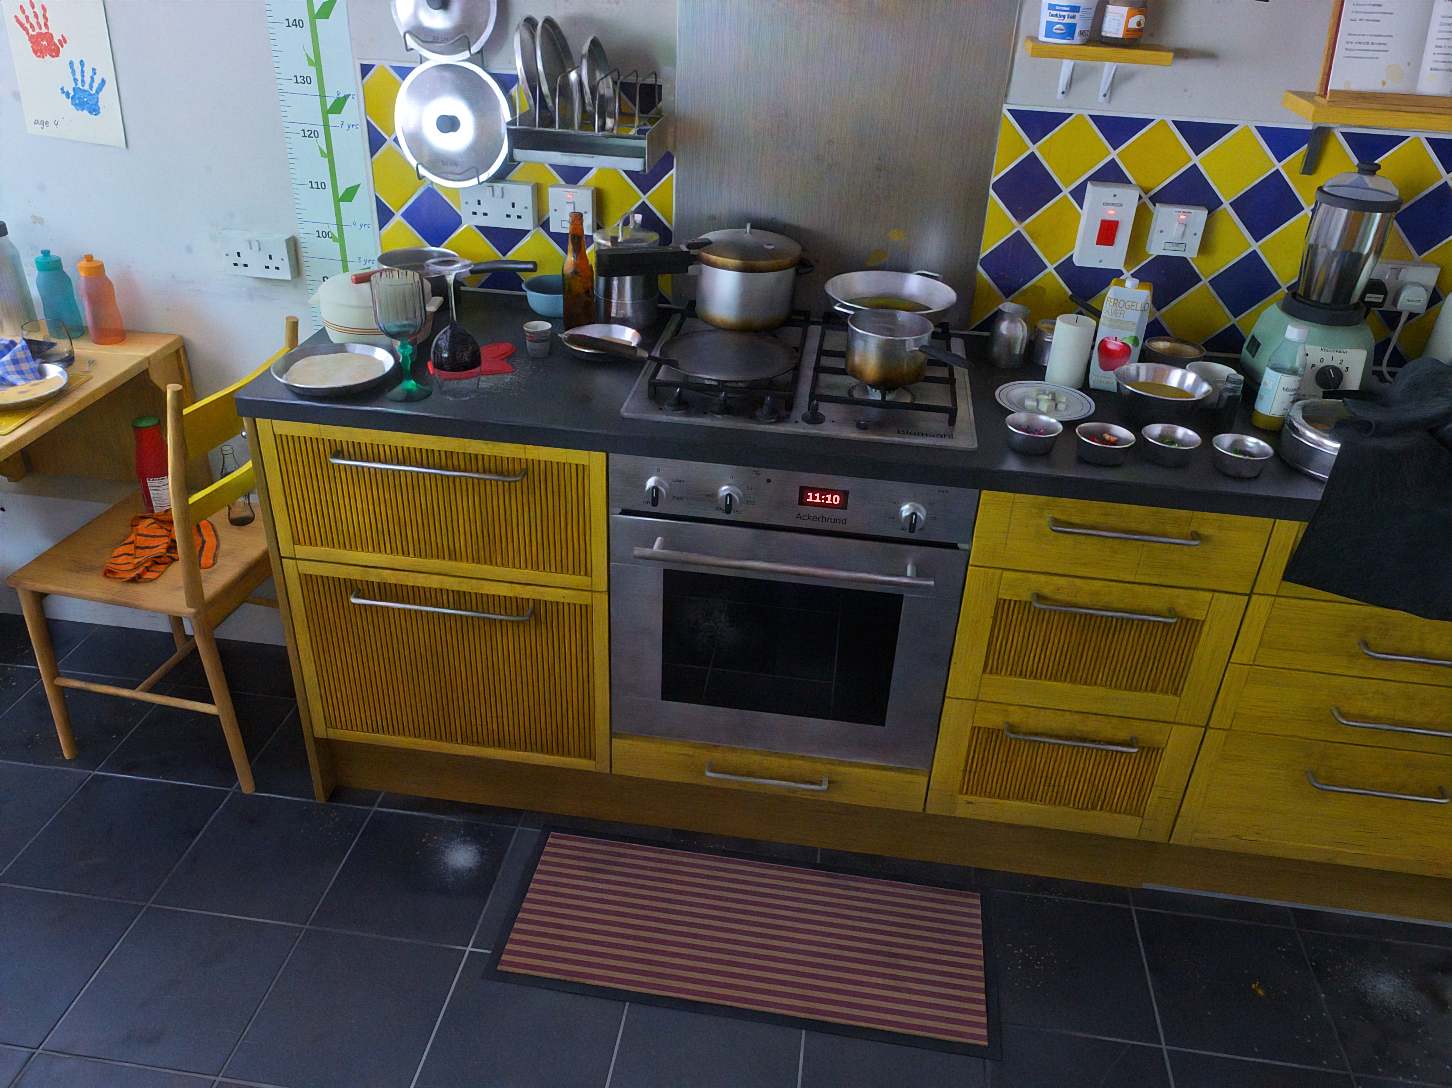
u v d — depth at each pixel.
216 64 2.194
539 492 1.880
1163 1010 1.978
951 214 2.147
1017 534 1.801
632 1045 1.871
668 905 2.121
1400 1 1.814
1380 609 1.786
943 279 2.211
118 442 2.639
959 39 1.995
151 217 2.371
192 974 1.951
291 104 2.213
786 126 2.105
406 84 2.146
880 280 2.182
